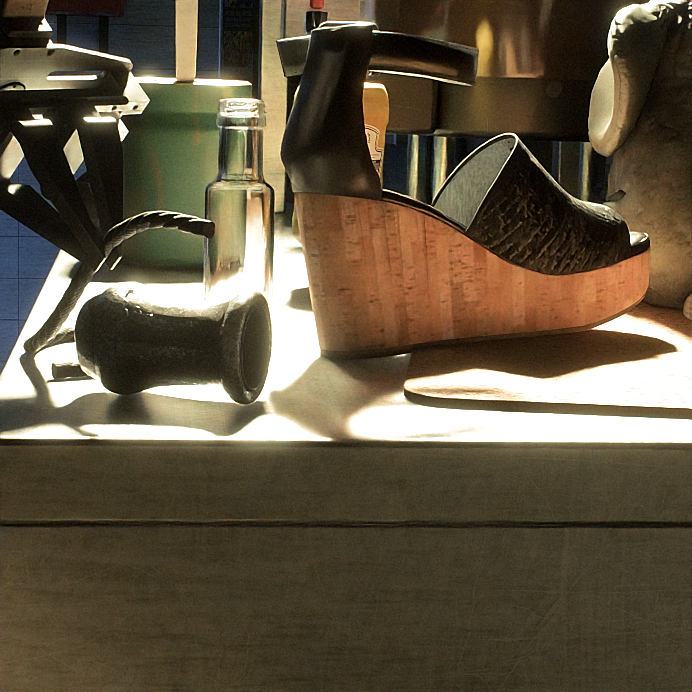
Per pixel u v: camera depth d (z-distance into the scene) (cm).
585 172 167.6
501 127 144.6
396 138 313.4
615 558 82.4
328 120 96.3
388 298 99.0
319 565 81.1
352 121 96.4
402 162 267.8
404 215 98.9
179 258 135.8
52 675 80.7
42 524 79.6
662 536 82.5
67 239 89.2
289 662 81.7
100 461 78.8
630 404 87.2
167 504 79.4
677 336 108.5
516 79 143.8
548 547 82.0
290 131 98.2
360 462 79.9
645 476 81.4
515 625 82.5
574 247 103.4
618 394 89.7
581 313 104.2
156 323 85.5
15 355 98.2
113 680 81.0
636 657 83.4
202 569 80.6
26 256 424.6
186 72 134.8
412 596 81.8
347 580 81.3
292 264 141.7
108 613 80.5
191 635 81.0
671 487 81.6
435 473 80.4
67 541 79.7
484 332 102.5
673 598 83.0
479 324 102.3
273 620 81.3
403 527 81.2
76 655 80.6
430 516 80.7
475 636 82.4
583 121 144.6
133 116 135.0
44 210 89.9
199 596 80.8
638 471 81.3
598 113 123.0
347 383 92.9
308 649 81.7
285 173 182.5
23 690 80.7
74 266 136.6
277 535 80.6
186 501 79.4
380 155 129.1
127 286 86.9
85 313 86.5
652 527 82.4
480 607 82.2
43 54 91.8
